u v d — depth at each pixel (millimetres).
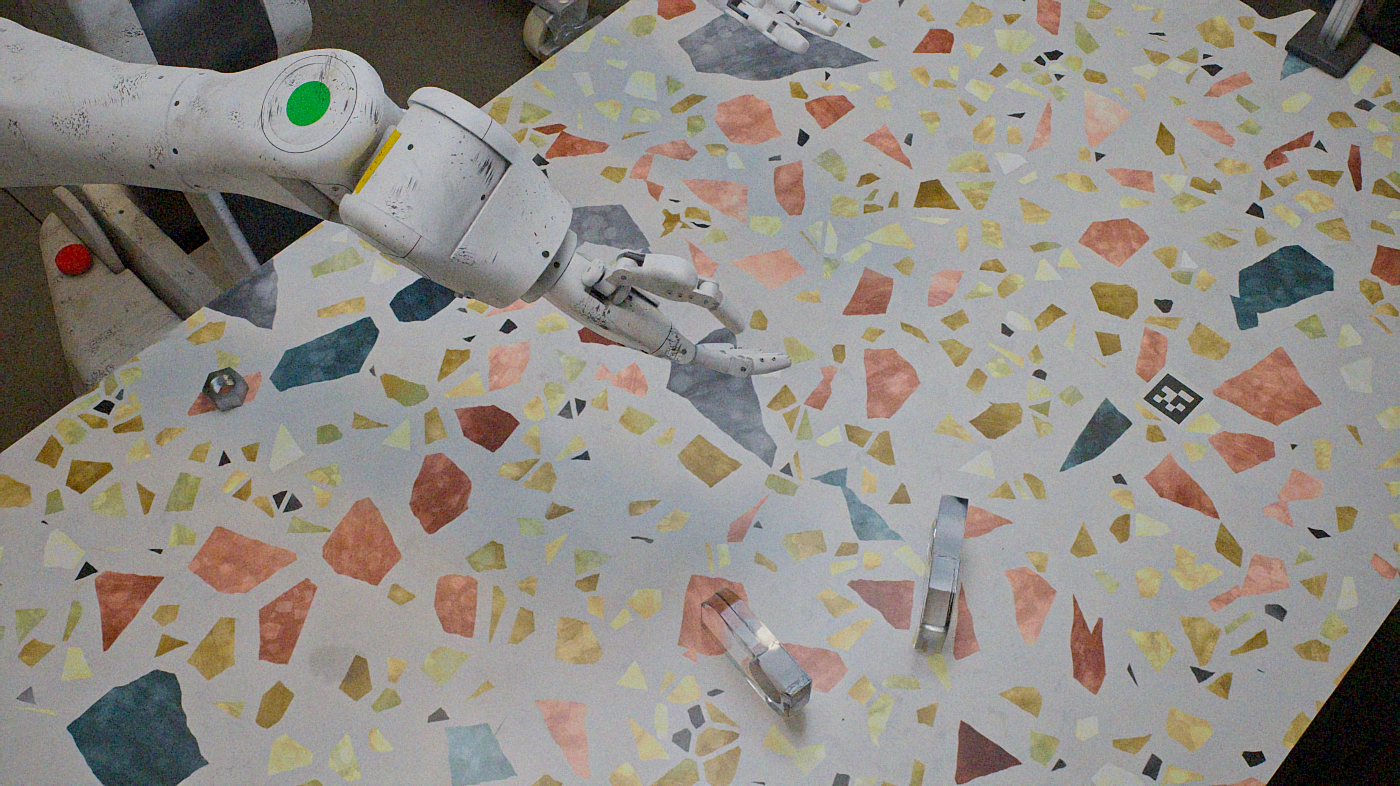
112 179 907
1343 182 1260
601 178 1269
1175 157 1278
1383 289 1194
